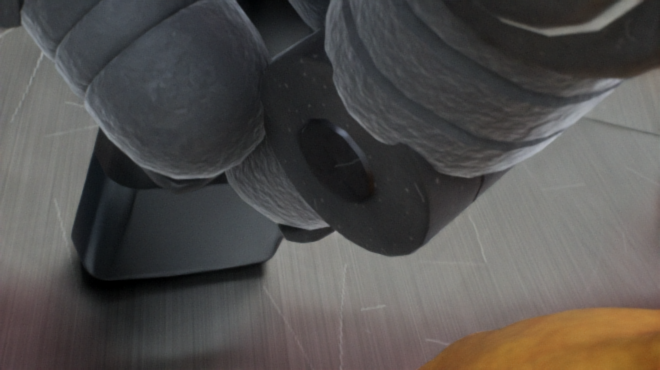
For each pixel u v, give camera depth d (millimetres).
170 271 151
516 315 179
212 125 91
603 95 72
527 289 187
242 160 99
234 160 97
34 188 159
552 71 60
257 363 145
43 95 182
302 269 167
